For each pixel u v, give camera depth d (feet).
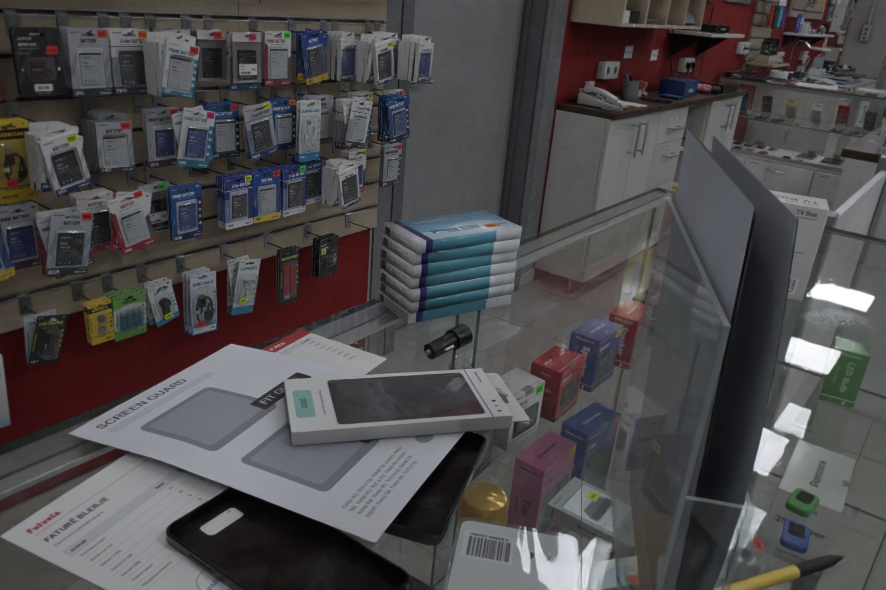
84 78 4.933
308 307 7.985
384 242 2.946
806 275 3.425
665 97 12.883
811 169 15.769
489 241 2.947
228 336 7.183
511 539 1.750
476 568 1.652
